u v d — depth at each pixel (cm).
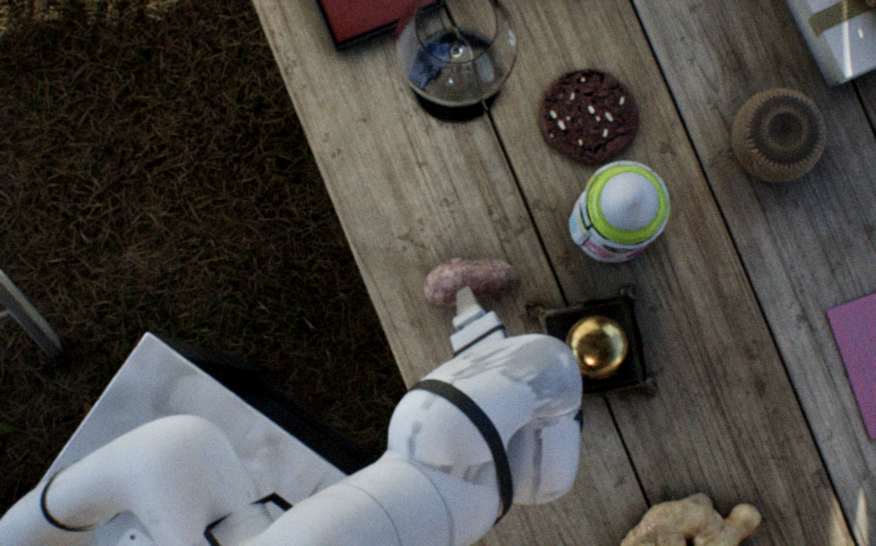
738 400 161.0
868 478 160.3
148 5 241.1
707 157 162.9
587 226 149.3
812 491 160.3
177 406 158.8
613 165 148.1
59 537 127.8
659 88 163.4
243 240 236.8
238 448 158.5
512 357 125.1
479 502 120.1
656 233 148.1
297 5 164.3
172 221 238.8
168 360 159.2
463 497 119.0
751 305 161.7
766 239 162.2
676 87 163.4
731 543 157.3
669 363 161.4
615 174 146.1
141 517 119.0
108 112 239.6
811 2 155.5
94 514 124.0
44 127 239.9
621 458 160.6
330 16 162.7
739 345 161.5
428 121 163.3
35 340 229.4
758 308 161.8
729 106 163.2
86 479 121.4
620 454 160.7
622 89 162.6
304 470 158.3
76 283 237.3
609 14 164.0
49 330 232.0
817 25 155.9
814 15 155.4
